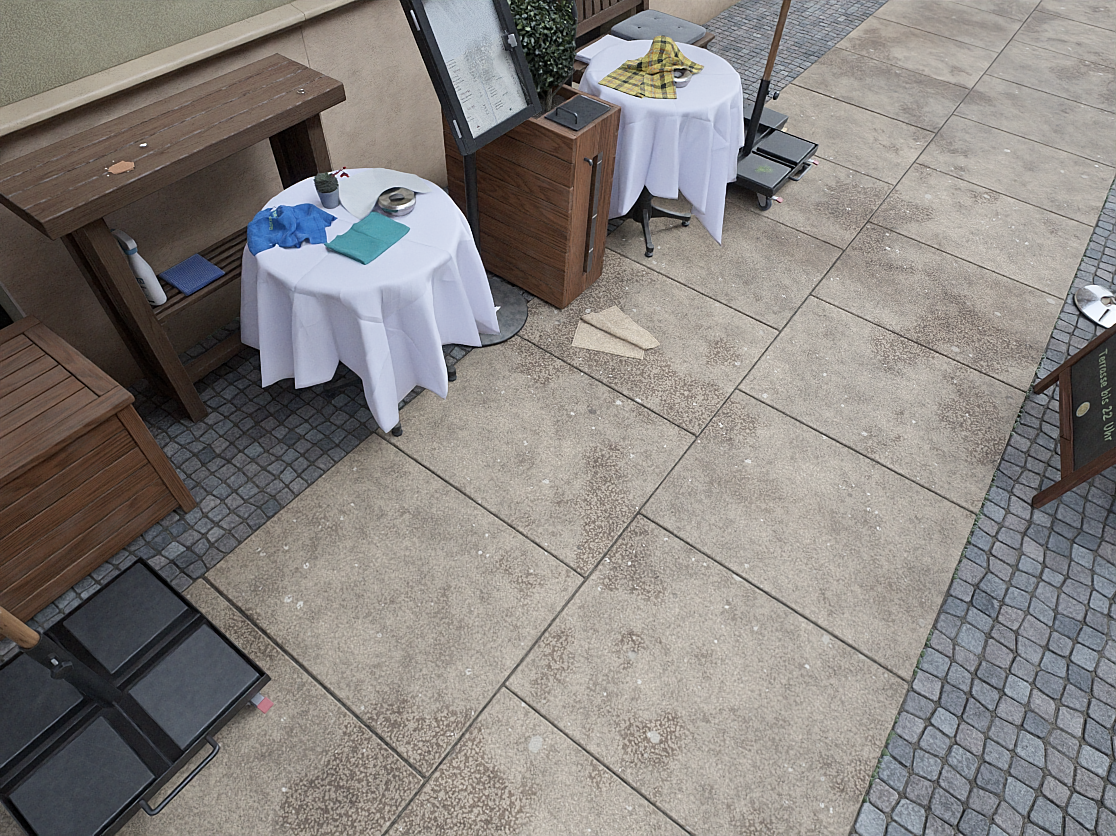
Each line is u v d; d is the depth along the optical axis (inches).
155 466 82.12
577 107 98.06
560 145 95.20
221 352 102.27
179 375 93.04
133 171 74.90
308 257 78.78
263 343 82.90
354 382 102.21
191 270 93.13
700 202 113.60
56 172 74.14
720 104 106.59
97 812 63.34
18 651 72.16
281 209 80.45
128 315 84.50
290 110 85.30
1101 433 90.78
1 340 78.14
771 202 137.64
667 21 149.23
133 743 68.54
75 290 90.19
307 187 87.23
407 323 82.25
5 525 70.49
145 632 73.97
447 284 83.09
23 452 68.78
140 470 80.91
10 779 64.92
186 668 71.79
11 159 77.39
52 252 85.64
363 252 79.25
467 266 87.97
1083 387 99.32
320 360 82.43
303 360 81.33
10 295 84.47
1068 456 94.43
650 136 108.61
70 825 62.61
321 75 90.54
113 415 74.43
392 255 79.69
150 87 85.54
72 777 65.04
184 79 88.37
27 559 74.48
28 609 77.70
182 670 71.65
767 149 142.77
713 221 120.89
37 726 67.68
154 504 85.22
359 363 82.75
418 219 84.25
